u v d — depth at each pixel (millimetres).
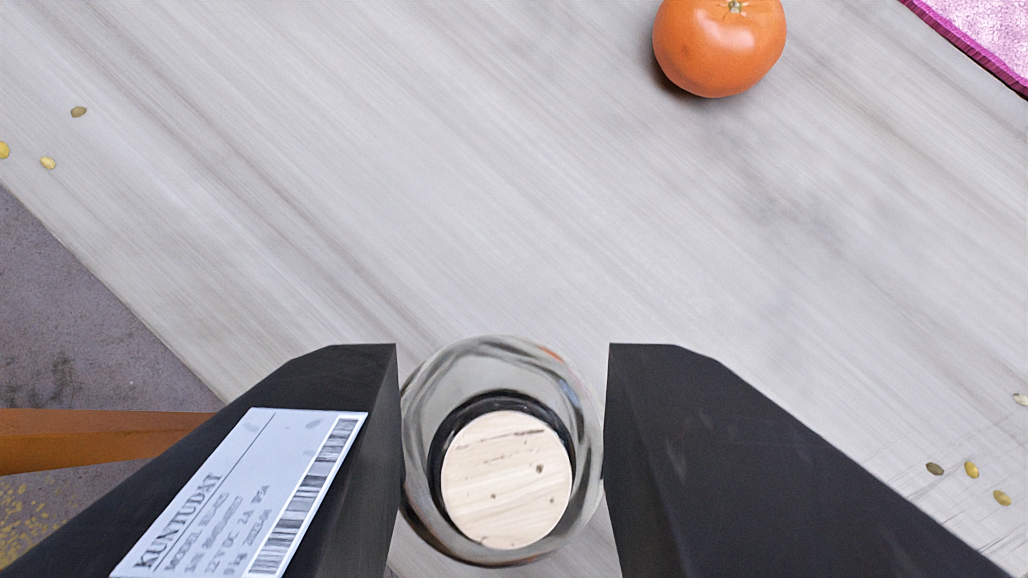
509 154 274
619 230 269
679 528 62
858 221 274
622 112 280
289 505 64
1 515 1011
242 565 58
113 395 1056
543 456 73
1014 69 286
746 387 86
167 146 268
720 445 74
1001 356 264
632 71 285
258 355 252
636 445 77
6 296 1082
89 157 266
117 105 271
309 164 269
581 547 242
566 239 267
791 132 281
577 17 289
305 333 254
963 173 281
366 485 77
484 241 265
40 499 1018
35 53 274
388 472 91
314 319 256
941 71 291
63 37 276
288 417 79
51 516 1014
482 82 280
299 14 284
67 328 1075
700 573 57
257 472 69
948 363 263
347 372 89
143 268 257
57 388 1054
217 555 59
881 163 280
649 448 73
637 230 269
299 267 260
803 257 270
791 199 275
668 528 62
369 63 280
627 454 83
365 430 77
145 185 264
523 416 74
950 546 60
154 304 254
